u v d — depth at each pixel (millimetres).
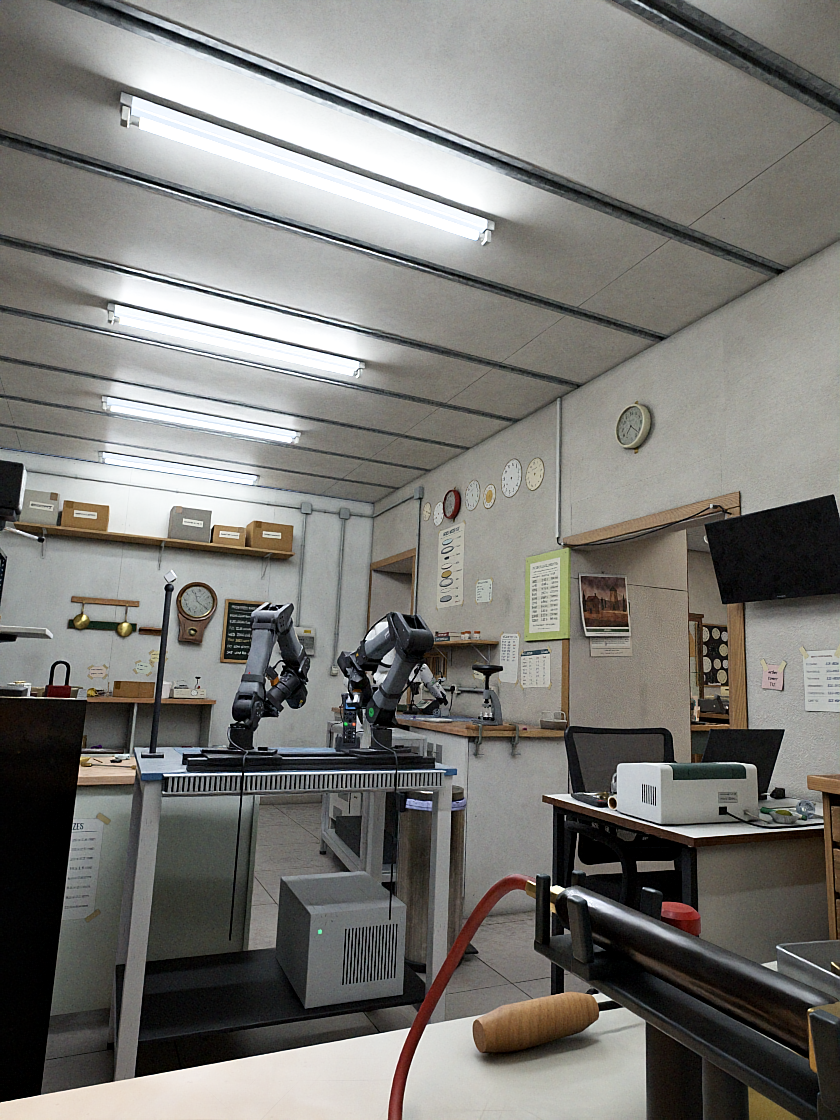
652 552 4202
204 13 1835
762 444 2863
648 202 2482
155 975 2068
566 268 2896
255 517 6402
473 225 2587
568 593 3904
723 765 2048
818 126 2121
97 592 5770
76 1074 1967
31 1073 1138
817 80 1960
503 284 3031
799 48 1868
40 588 5600
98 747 5445
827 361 2640
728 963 216
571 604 3903
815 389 2673
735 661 2858
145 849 1726
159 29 1903
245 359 3853
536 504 4315
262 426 4864
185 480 6184
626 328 3373
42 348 3824
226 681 6105
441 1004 1964
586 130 2172
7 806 1172
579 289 3046
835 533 2382
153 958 2302
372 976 1980
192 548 6088
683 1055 268
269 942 2988
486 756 3550
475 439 4987
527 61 1939
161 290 3190
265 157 2288
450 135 2211
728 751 2335
